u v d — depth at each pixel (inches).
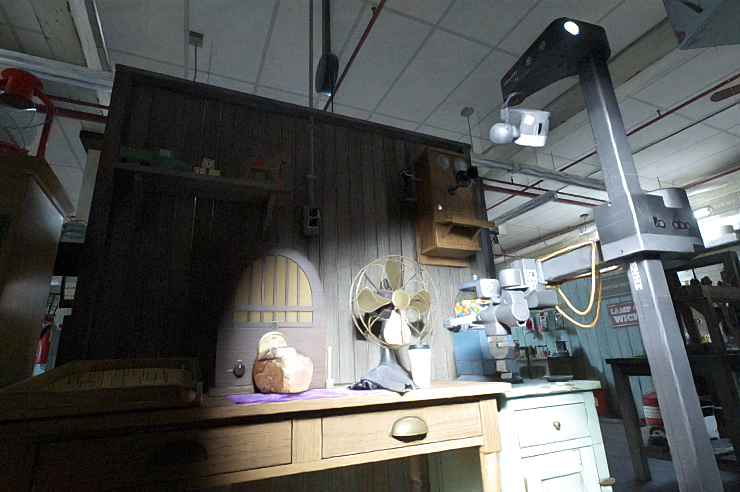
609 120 27.12
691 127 189.07
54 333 136.28
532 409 43.42
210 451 28.32
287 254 44.84
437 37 129.62
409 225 65.16
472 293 66.42
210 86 55.37
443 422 36.47
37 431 23.80
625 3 120.16
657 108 173.02
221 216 52.77
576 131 188.02
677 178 244.72
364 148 65.95
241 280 42.41
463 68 143.97
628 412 107.27
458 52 136.36
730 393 87.71
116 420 25.52
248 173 52.80
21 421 23.80
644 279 24.01
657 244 23.85
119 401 25.82
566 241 333.84
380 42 130.60
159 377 36.35
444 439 36.02
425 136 69.67
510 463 40.30
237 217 53.62
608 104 27.58
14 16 115.26
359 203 62.36
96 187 46.22
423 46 133.07
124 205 48.27
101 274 45.18
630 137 195.45
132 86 52.95
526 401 43.40
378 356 56.17
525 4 118.95
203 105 56.34
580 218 308.98
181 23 120.09
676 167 229.88
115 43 126.24
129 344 44.31
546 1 118.26
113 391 25.77
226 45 128.98
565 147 202.09
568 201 234.14
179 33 123.60
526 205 211.30
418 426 34.35
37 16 103.04
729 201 233.04
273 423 30.55
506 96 33.32
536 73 30.90
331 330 54.46
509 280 33.99
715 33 82.58
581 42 28.03
